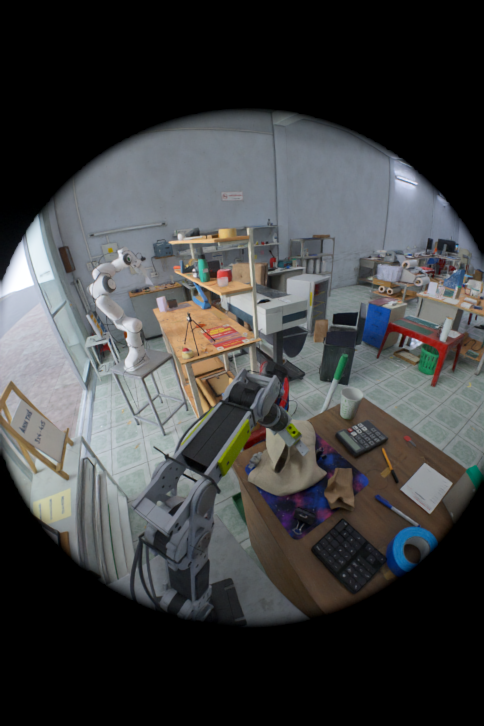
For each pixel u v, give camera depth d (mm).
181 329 1933
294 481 647
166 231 3586
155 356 1930
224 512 1430
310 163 4072
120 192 3014
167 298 3709
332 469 690
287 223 4446
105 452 1900
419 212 6151
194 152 3178
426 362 2423
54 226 2625
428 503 550
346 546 490
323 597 412
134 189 3082
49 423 981
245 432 352
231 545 578
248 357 3145
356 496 609
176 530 245
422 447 715
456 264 6802
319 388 2450
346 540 506
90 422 2233
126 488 1602
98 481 1243
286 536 540
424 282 4116
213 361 2656
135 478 1674
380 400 2207
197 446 325
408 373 2542
